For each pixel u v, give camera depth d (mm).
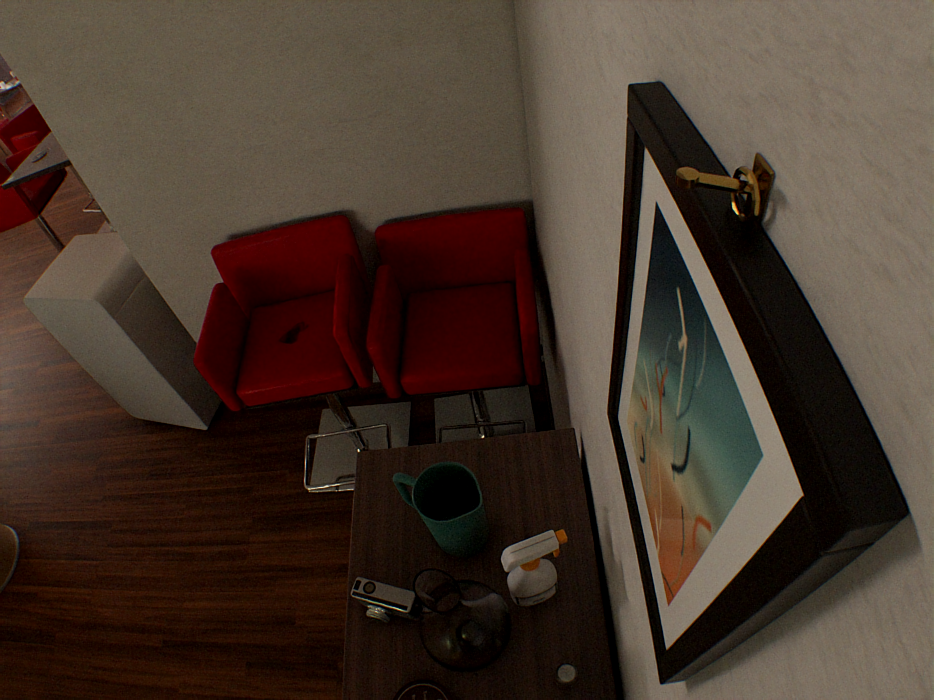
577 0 493
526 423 2046
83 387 2751
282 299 1793
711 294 249
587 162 615
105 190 1523
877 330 145
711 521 284
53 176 2695
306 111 1397
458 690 846
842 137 145
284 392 1594
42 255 3804
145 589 1973
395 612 920
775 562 188
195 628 1854
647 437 428
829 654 182
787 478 189
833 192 157
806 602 203
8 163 2651
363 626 934
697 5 228
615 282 560
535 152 1299
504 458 1102
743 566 224
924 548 128
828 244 166
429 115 1430
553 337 1579
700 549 308
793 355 174
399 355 1648
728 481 253
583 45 512
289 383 1572
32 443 2559
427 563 992
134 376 2146
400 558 1005
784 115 178
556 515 1011
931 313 120
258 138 1448
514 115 1439
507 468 1087
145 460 2373
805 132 166
